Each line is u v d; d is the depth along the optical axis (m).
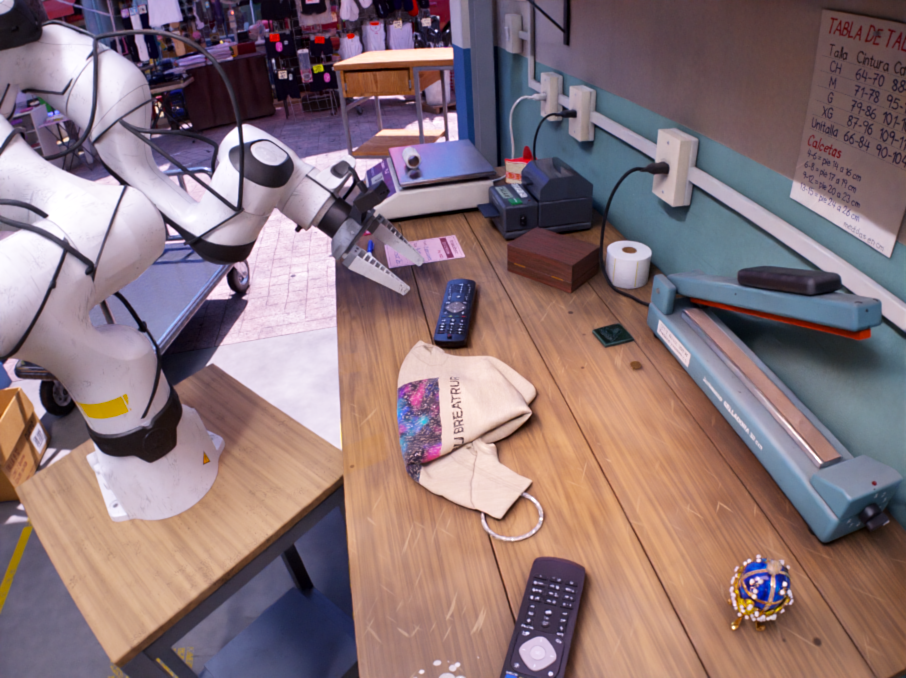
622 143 1.078
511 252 1.004
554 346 0.834
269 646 1.068
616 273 0.954
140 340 0.596
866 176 0.517
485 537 0.567
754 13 0.627
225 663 1.032
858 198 0.535
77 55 0.591
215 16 7.067
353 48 5.683
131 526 0.646
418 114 2.958
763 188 0.696
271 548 0.649
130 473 0.623
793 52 0.581
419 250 1.125
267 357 2.352
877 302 0.462
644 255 0.940
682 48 0.805
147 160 0.713
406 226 1.229
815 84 0.557
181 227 0.736
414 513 0.597
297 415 2.039
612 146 1.125
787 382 0.713
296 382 2.201
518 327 0.881
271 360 2.333
